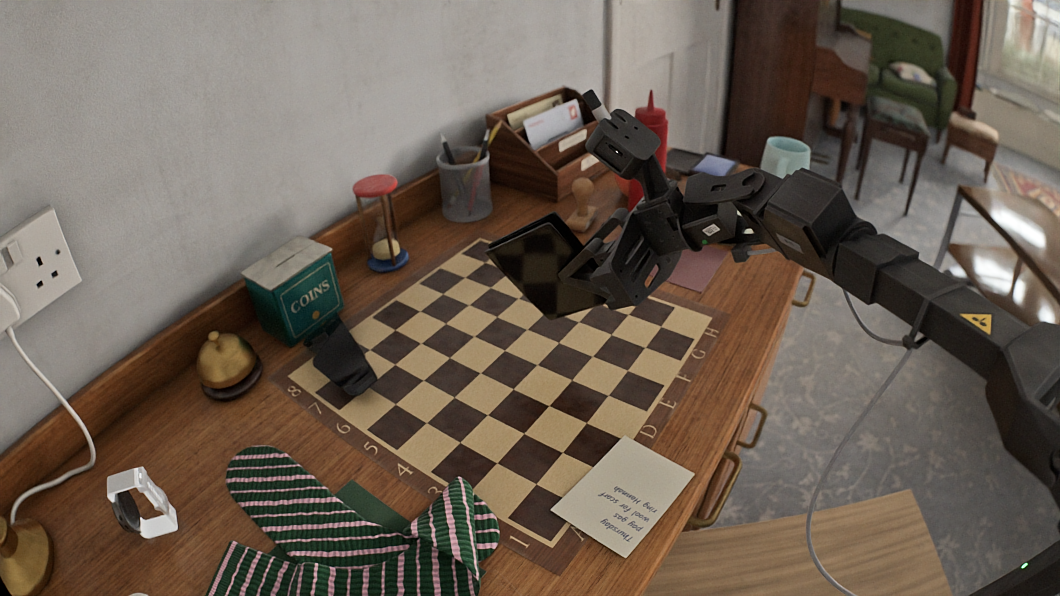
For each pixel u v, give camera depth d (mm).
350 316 684
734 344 625
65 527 367
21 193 359
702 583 515
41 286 384
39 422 413
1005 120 3634
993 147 2768
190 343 590
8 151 331
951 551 970
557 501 460
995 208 1604
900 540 512
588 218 847
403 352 627
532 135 952
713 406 546
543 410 552
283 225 696
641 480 473
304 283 625
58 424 428
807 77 2009
